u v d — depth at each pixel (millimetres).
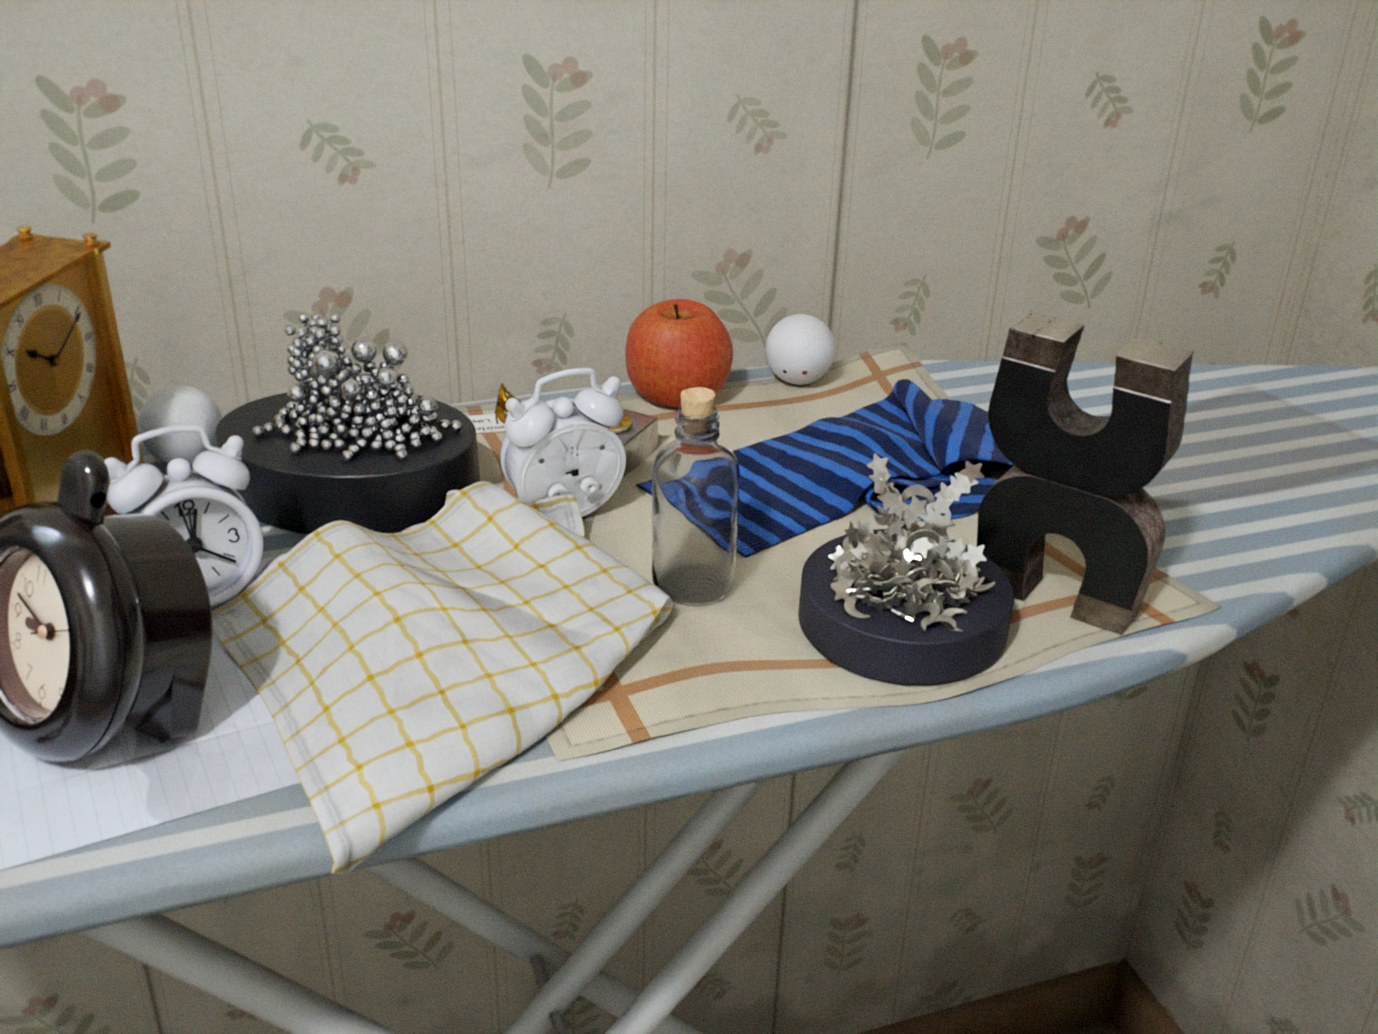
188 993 1102
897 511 619
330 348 716
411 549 666
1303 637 1183
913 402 802
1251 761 1269
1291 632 1196
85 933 609
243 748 561
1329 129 1067
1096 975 1498
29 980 1045
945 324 1035
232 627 628
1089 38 960
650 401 845
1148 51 981
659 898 887
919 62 927
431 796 525
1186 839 1379
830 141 933
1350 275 1077
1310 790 1203
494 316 913
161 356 853
